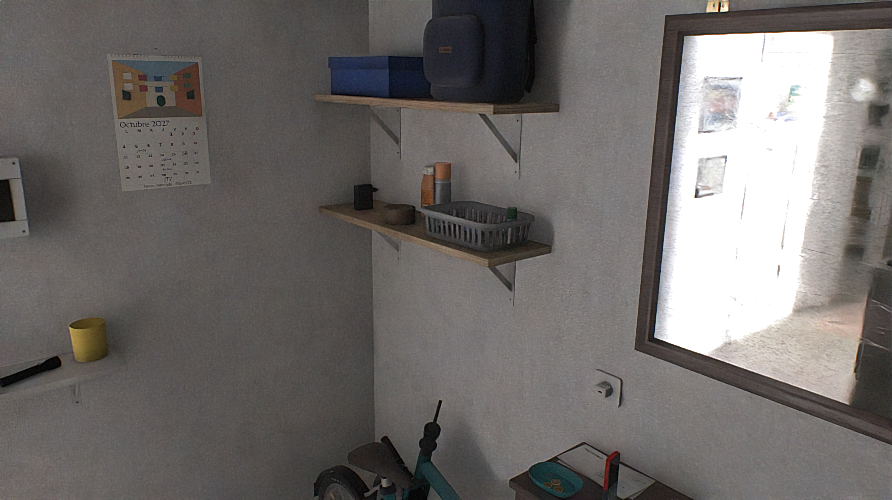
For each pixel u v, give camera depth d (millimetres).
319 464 2594
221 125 2079
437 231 1880
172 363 2135
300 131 2254
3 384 1703
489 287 2059
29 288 1833
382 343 2590
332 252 2433
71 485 2013
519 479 1660
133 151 1926
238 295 2232
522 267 1935
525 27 1668
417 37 2142
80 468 2019
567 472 1662
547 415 1948
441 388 2335
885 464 1265
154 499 2191
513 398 2052
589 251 1736
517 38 1654
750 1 1327
